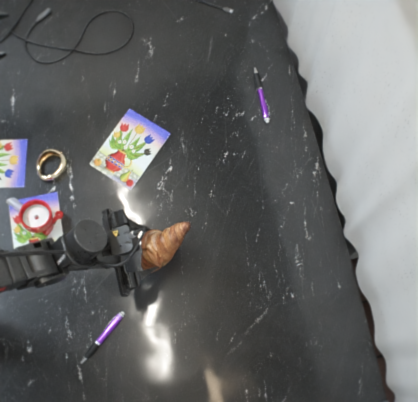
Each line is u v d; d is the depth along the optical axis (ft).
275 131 4.512
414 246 3.034
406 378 3.623
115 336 4.146
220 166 4.445
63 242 3.330
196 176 4.427
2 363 4.094
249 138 4.499
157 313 4.186
